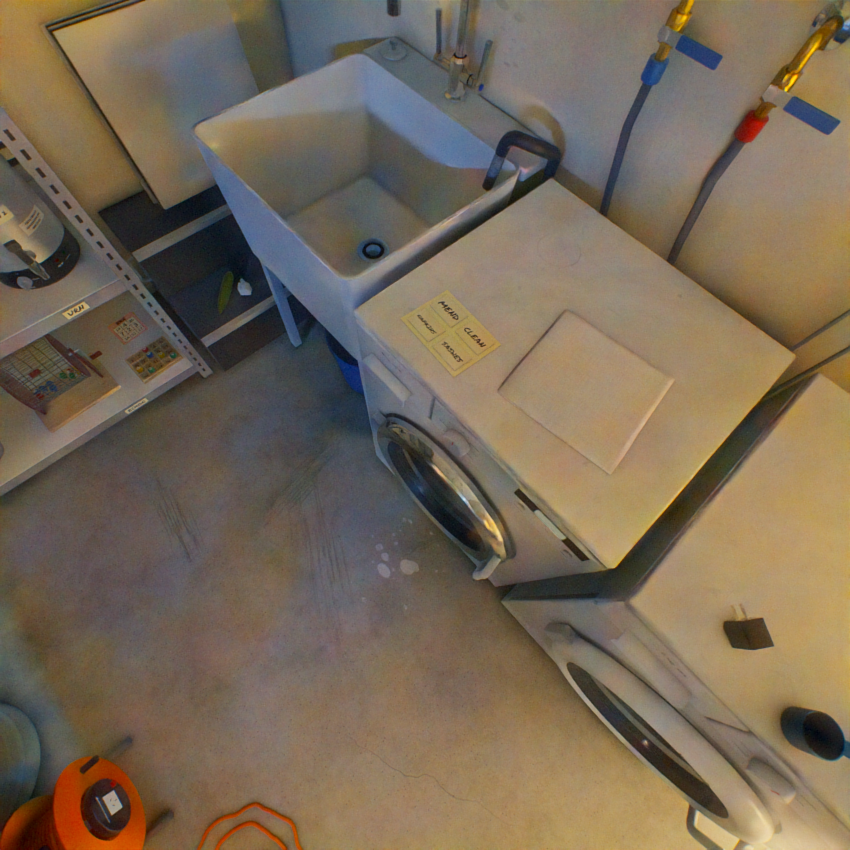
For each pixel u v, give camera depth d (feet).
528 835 3.790
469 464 2.697
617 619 2.203
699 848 3.814
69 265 3.669
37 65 3.648
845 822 1.716
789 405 2.446
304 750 3.949
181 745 3.917
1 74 3.545
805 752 1.776
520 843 3.766
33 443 4.621
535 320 2.575
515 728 4.100
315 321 5.812
